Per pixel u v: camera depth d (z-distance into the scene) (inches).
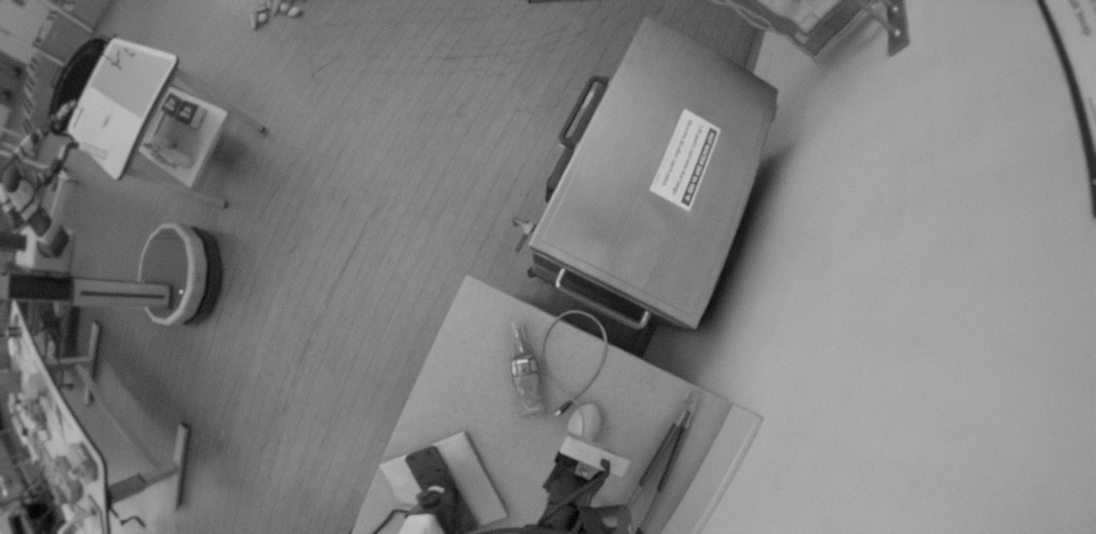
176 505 59.81
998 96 9.77
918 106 17.50
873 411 15.29
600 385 28.76
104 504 32.96
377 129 66.03
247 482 62.35
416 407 28.63
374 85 66.53
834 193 26.72
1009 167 9.29
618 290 31.84
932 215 15.09
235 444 62.78
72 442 33.40
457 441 27.90
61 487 29.20
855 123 25.78
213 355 63.72
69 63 41.49
